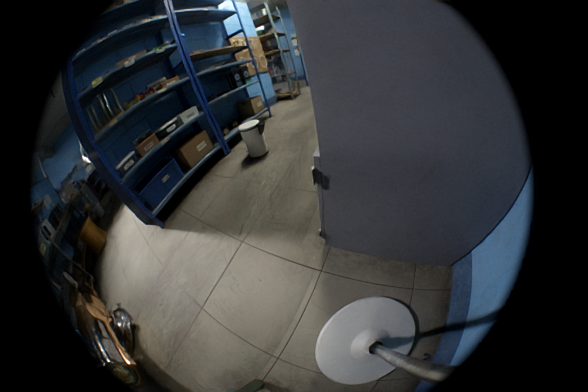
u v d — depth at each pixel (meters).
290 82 2.387
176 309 0.505
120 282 0.621
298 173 1.006
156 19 0.358
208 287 0.589
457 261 0.309
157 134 1.040
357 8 0.087
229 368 0.292
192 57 0.892
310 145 1.216
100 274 0.673
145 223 1.042
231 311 0.495
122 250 0.872
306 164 1.053
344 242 0.541
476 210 0.165
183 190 1.237
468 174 0.150
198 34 0.958
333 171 0.332
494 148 0.073
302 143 1.267
